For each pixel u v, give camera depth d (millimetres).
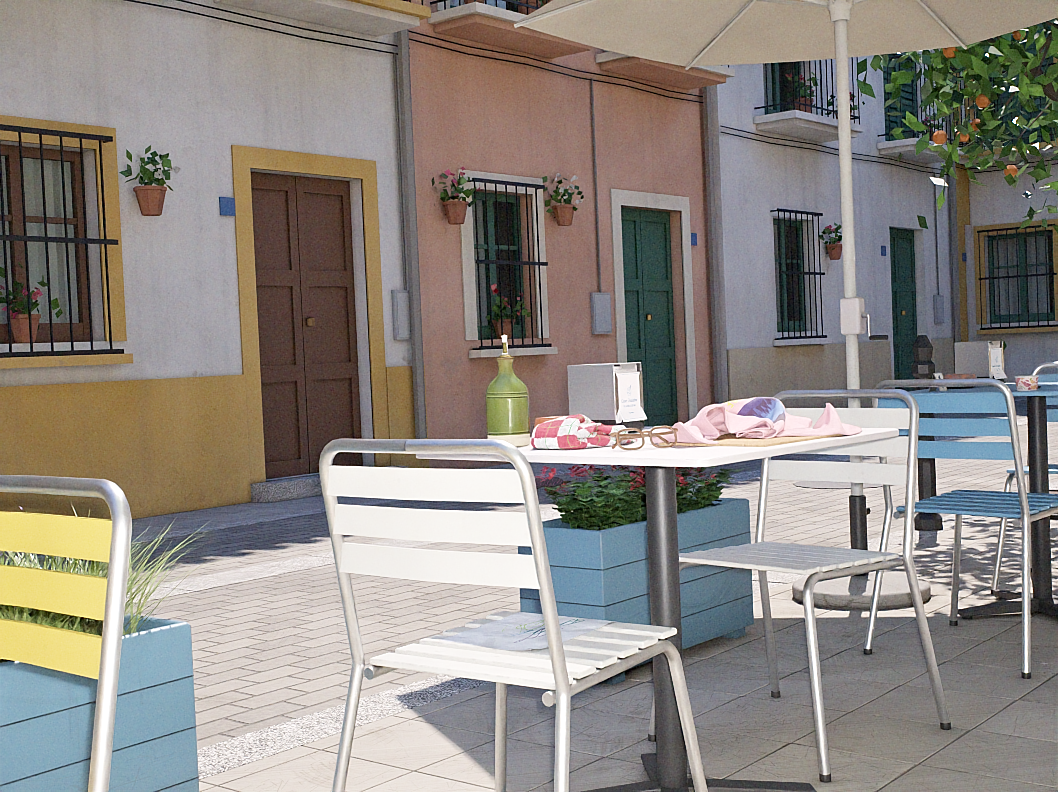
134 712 2521
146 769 2540
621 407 2908
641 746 3134
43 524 1642
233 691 3842
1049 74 5885
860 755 2995
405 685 3818
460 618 4758
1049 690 3465
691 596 4007
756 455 2307
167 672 2581
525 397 2670
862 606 4583
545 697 2045
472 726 3363
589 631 2352
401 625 4679
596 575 3677
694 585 4021
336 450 2171
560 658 2012
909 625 4309
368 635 4535
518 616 2496
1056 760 2902
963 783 2781
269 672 4058
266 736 3352
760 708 3414
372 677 2256
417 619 4773
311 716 3522
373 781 2961
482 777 2956
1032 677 3601
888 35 5554
